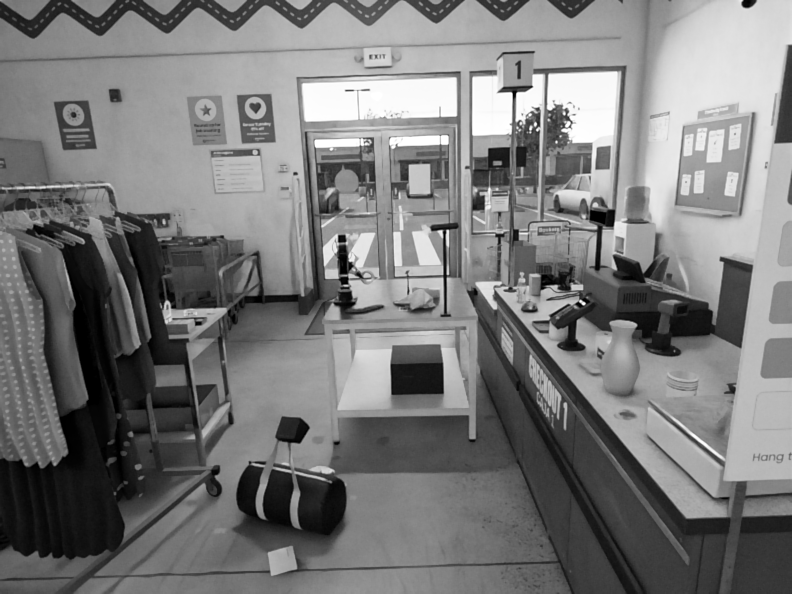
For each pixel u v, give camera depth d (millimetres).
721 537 1037
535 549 2164
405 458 2888
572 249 6430
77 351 1677
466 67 5891
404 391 3175
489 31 5797
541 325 2289
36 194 5961
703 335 2083
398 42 5822
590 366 1797
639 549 1285
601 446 1502
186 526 2387
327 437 3150
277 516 2303
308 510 2228
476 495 2537
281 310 6179
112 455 2015
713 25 4590
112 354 1848
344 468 2811
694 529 1027
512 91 2701
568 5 5732
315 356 4567
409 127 6059
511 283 2957
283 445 3074
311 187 6264
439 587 1985
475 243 6406
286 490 2294
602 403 1531
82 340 1726
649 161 5842
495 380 3249
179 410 2917
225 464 2893
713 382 1648
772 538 1038
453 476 2701
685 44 5040
